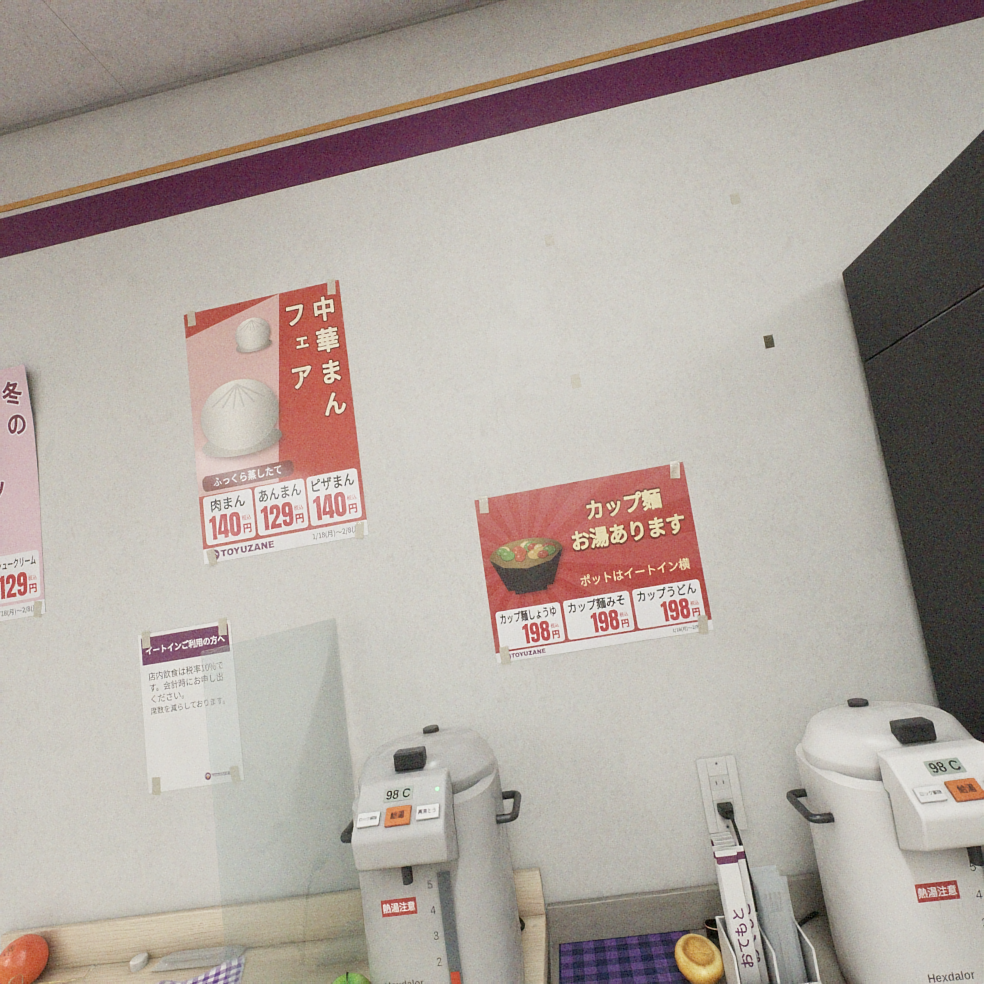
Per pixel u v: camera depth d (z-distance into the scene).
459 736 0.842
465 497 1.074
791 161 1.067
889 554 0.980
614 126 1.113
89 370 1.192
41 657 1.141
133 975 0.998
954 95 1.044
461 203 1.134
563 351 1.081
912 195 1.035
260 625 1.096
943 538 0.855
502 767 1.019
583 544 1.040
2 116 1.243
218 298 1.174
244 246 1.179
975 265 0.719
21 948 1.011
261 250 1.174
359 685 1.062
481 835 0.745
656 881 0.972
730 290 1.056
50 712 1.127
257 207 1.185
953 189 0.736
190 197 1.203
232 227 1.187
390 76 1.179
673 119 1.101
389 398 1.111
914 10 1.066
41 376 1.204
